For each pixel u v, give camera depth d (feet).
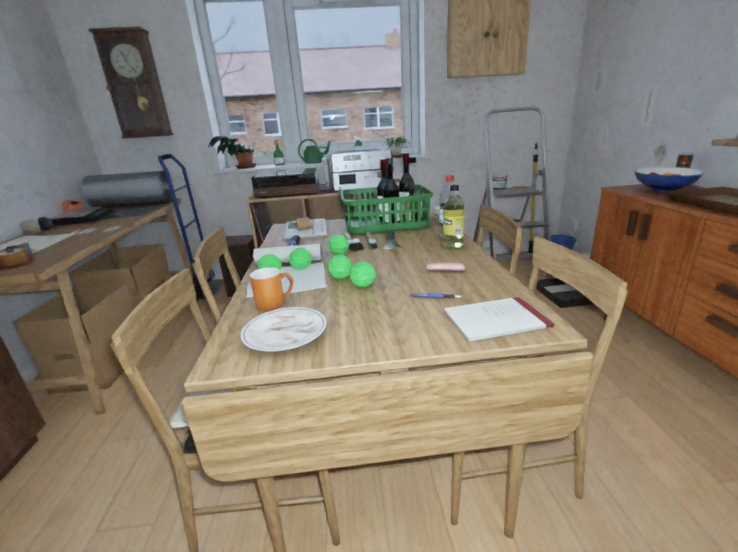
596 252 7.365
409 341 2.805
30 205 7.107
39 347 6.061
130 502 4.460
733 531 3.790
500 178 9.226
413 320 3.087
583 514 4.031
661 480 4.339
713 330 5.131
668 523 3.896
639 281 6.349
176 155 9.375
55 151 7.871
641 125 7.826
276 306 3.392
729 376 5.877
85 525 4.229
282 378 2.550
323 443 2.689
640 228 6.096
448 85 9.425
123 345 2.860
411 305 3.331
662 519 3.937
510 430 2.834
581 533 3.854
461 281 3.740
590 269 3.595
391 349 2.723
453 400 2.666
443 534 3.921
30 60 7.432
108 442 5.342
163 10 8.254
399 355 2.649
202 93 8.928
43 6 7.914
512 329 2.825
